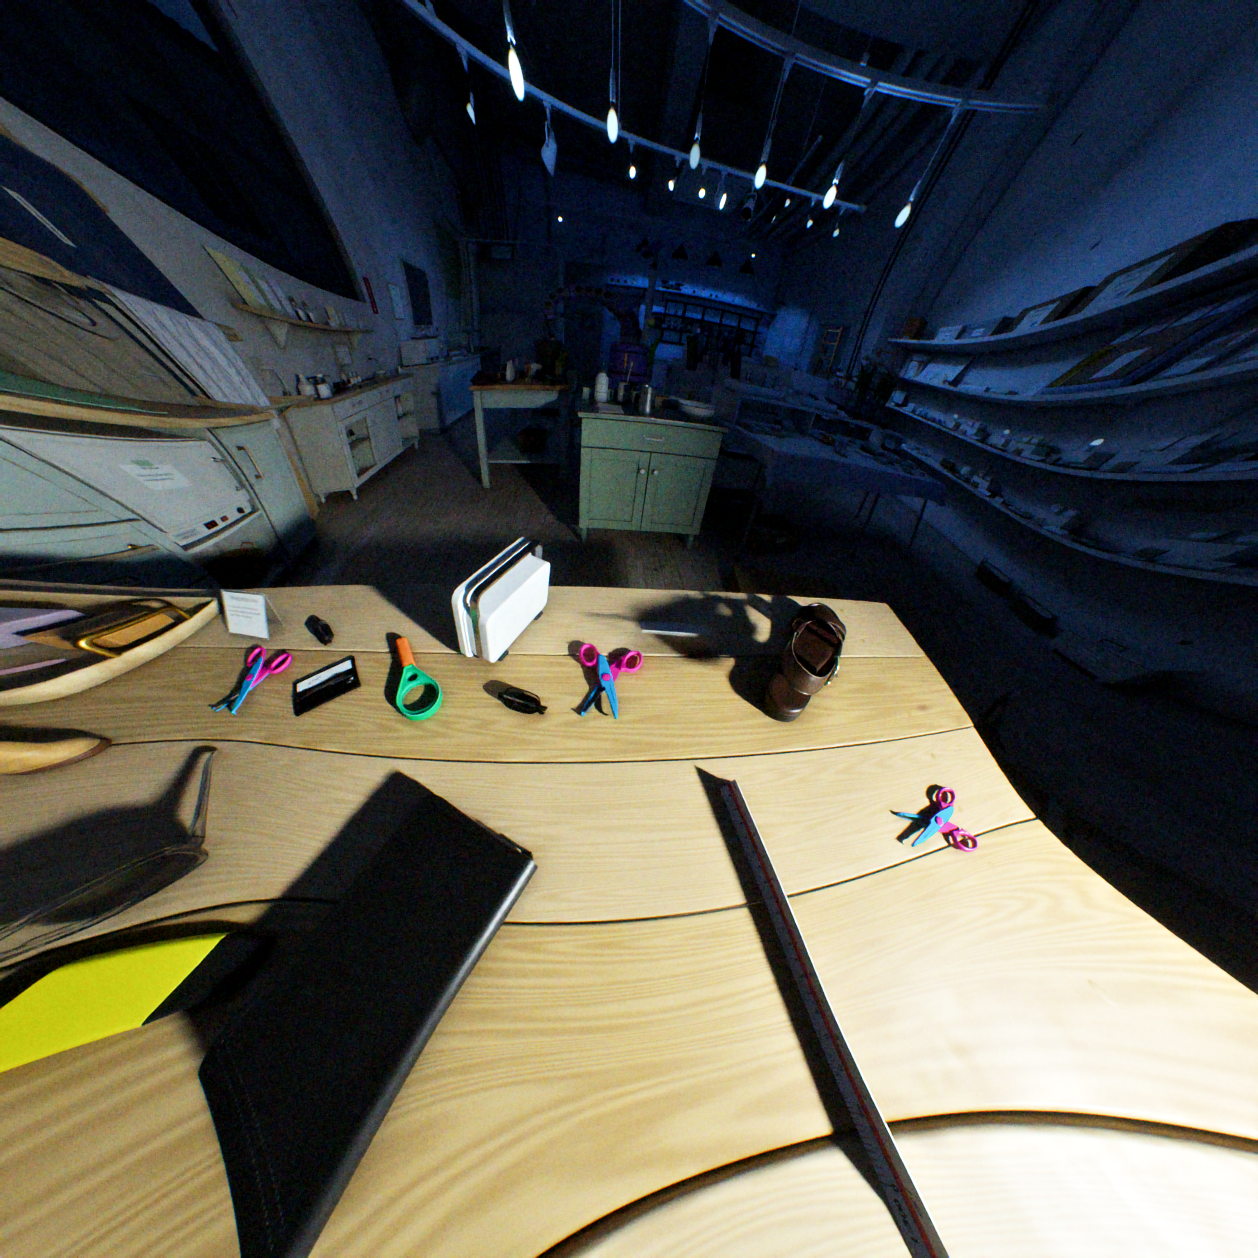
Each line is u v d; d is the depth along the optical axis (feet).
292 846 0.901
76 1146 0.606
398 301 9.076
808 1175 0.607
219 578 4.802
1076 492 6.916
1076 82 8.074
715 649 1.836
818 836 1.185
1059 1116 0.730
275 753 1.109
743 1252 0.562
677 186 11.059
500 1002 0.738
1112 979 0.902
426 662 1.562
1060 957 0.910
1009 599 8.460
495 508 7.837
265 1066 0.584
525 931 0.894
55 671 1.219
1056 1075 0.758
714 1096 0.646
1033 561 7.823
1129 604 6.245
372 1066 0.583
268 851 0.873
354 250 7.264
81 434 3.027
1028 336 7.155
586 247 15.492
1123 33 7.831
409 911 0.805
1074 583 6.953
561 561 6.516
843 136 9.457
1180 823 3.816
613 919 0.954
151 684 1.222
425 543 6.551
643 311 18.638
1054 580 7.336
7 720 1.096
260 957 0.705
